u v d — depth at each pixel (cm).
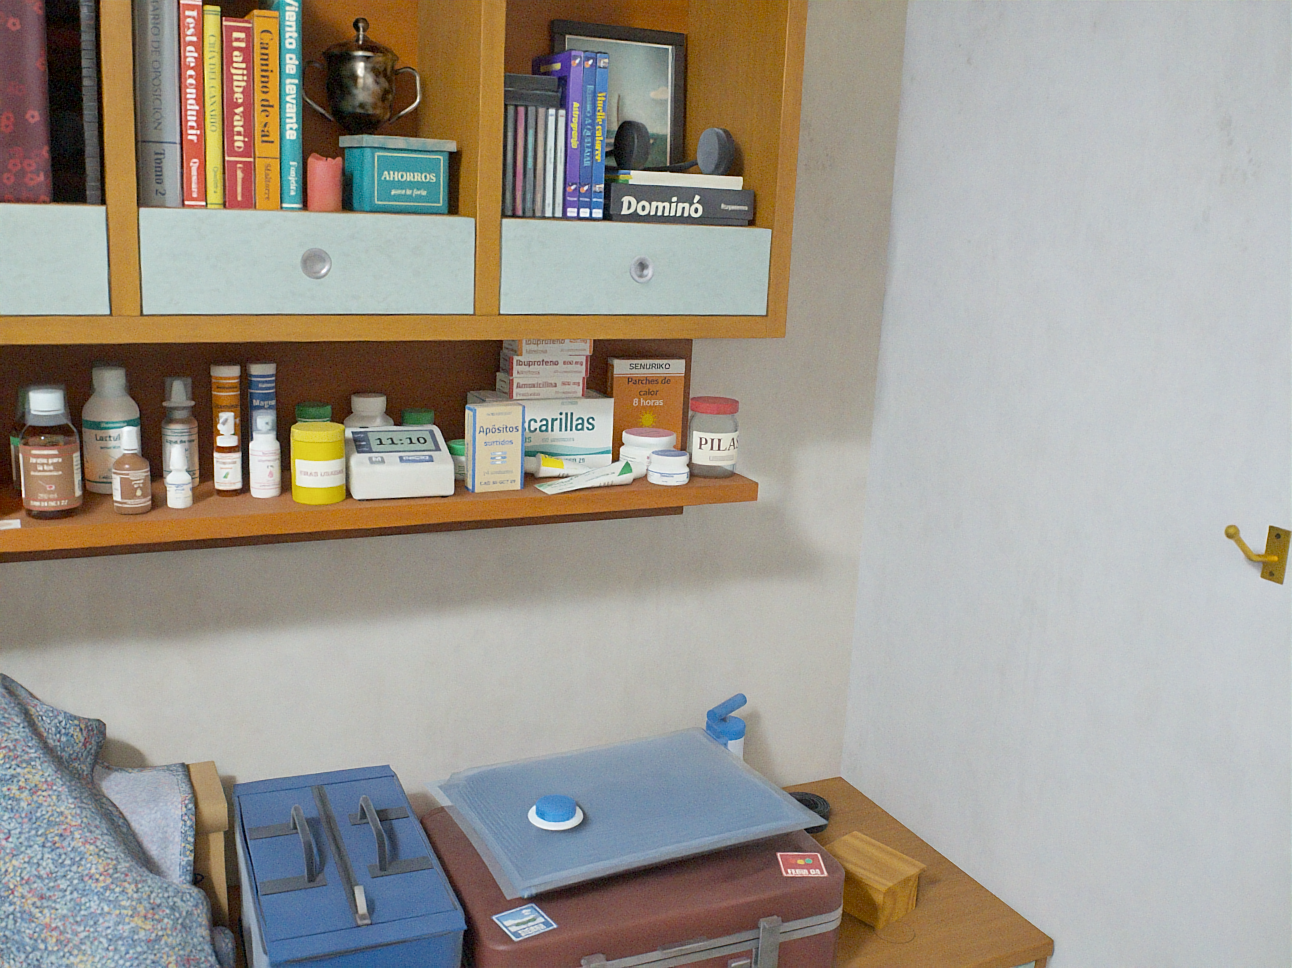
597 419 163.3
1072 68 152.1
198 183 124.7
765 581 193.3
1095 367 151.8
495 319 136.9
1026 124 160.2
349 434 147.0
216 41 122.4
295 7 124.9
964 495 175.9
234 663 160.3
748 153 153.8
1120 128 145.8
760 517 190.2
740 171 155.8
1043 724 163.5
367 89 141.8
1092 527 153.7
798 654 199.3
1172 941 144.9
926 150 179.2
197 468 144.6
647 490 154.5
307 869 133.9
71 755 141.5
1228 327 133.6
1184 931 143.2
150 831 141.3
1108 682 152.5
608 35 160.5
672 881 144.0
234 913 159.2
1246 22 128.9
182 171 125.7
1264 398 129.9
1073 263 154.1
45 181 117.8
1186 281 138.4
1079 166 152.2
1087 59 149.8
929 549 183.9
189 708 159.1
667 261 144.4
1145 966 148.9
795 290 183.8
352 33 148.4
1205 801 139.7
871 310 190.4
